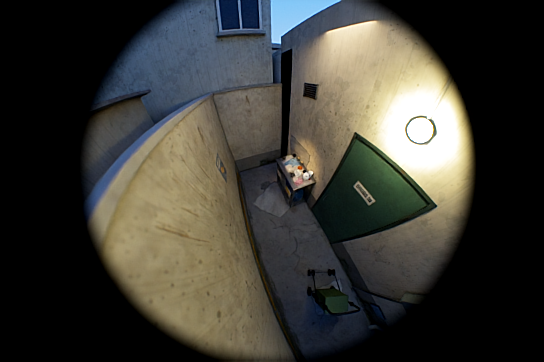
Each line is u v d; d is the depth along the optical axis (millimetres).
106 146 337
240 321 286
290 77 1503
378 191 758
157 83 973
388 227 651
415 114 324
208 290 283
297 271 1485
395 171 572
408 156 447
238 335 192
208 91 1577
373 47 337
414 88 263
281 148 3195
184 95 1404
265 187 2851
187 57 957
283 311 970
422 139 306
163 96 1191
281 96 2059
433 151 274
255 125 2377
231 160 2433
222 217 892
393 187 605
